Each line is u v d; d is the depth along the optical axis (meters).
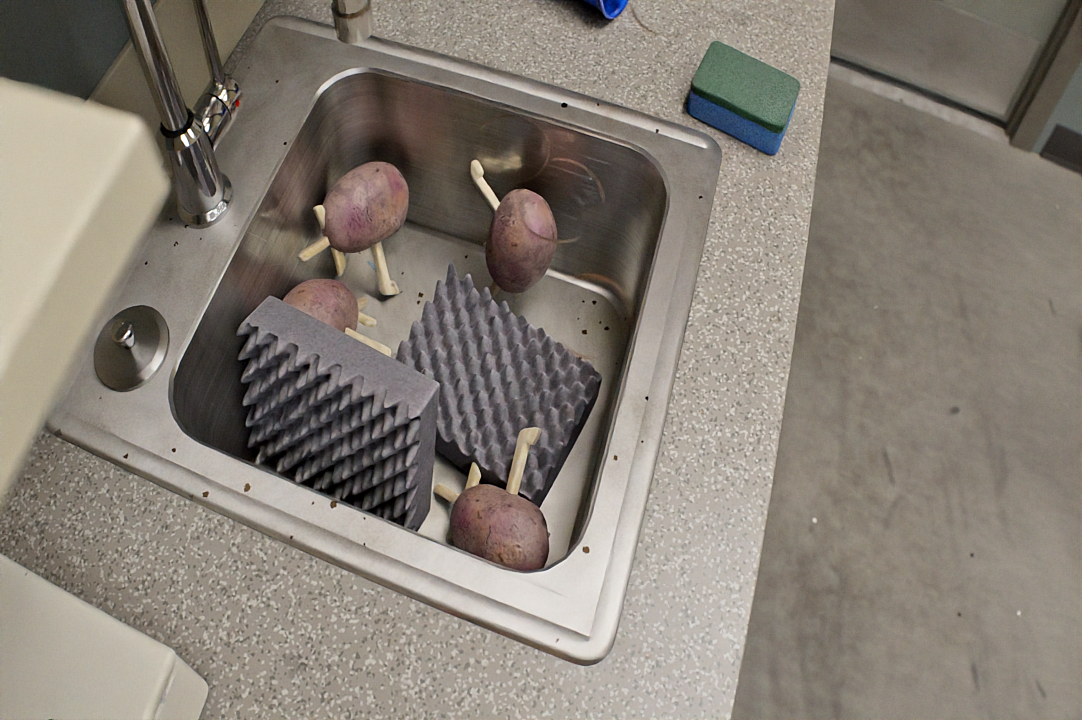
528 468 0.754
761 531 0.592
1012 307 1.822
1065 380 1.741
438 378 0.781
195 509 0.585
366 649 0.548
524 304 0.876
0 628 0.467
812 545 1.562
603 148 0.756
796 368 1.730
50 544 0.568
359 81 0.787
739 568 0.580
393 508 0.732
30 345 0.145
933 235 1.902
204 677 0.534
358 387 0.676
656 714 0.535
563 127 0.755
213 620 0.551
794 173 0.740
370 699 0.534
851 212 1.920
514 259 0.777
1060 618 1.503
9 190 0.154
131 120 0.163
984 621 1.500
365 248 0.822
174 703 0.481
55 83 0.572
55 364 0.153
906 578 1.537
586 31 0.811
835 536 1.571
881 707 1.430
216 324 0.680
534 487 0.747
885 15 1.990
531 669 0.546
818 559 1.551
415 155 0.841
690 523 0.593
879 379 1.725
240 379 0.736
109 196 0.158
